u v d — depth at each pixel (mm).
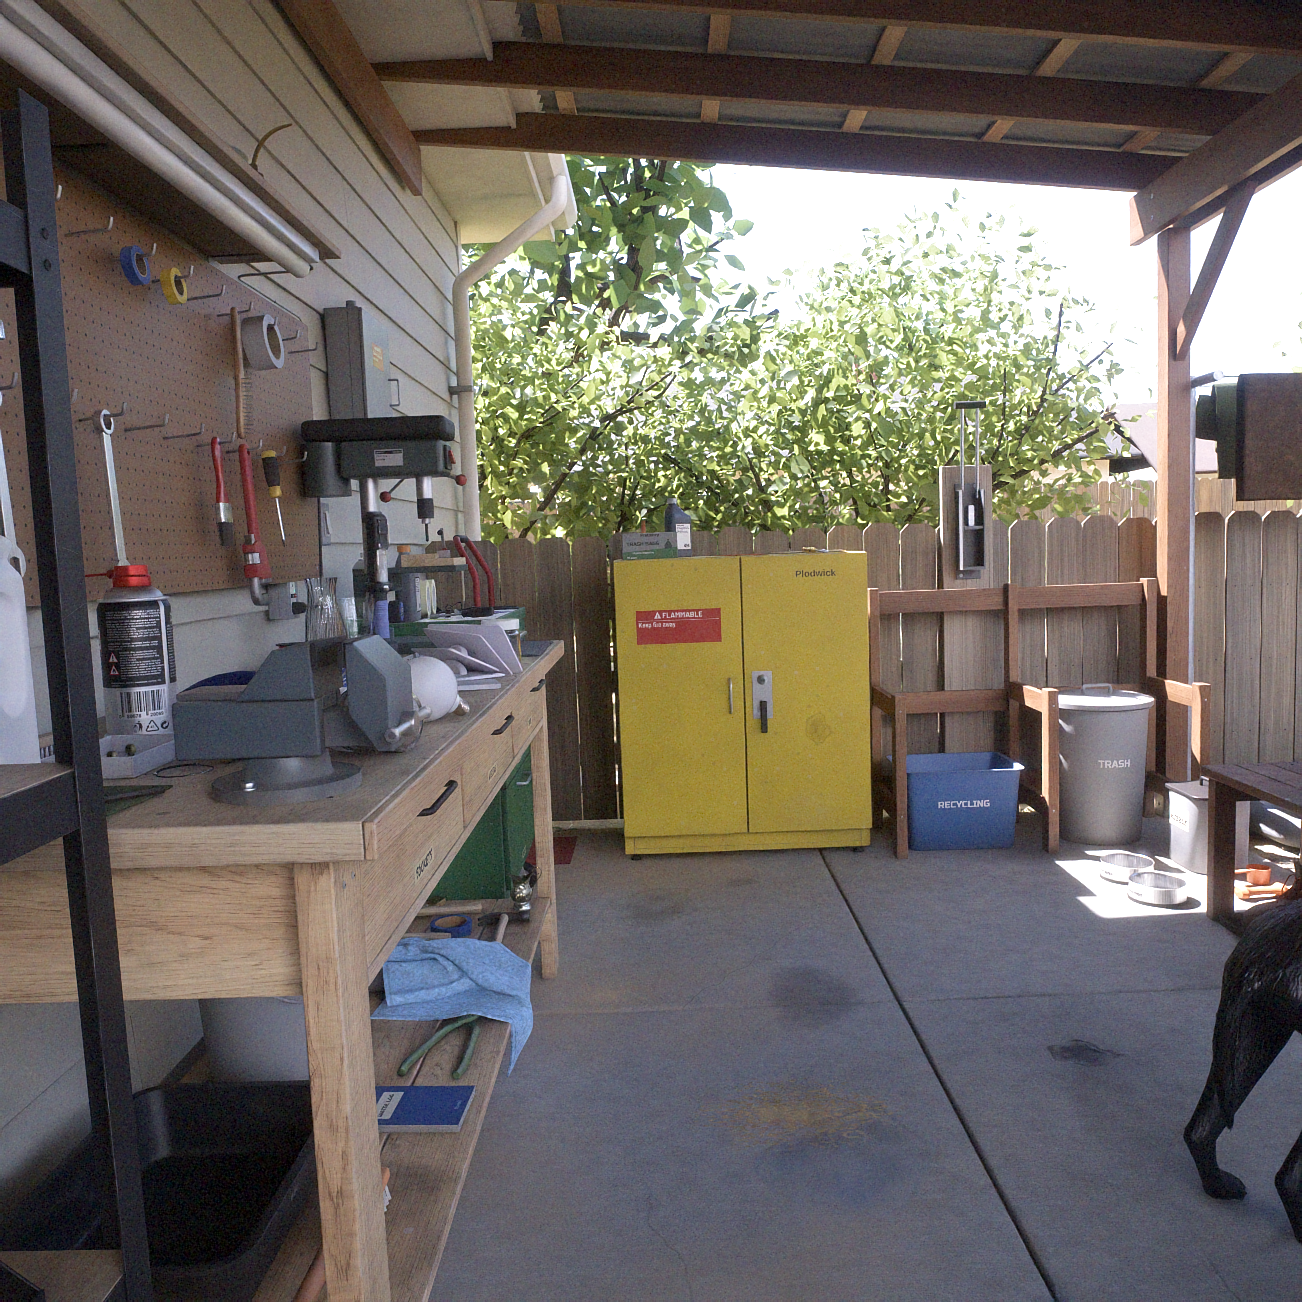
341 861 955
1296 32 2919
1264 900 3170
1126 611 4246
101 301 1691
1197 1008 2473
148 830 952
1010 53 3400
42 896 1014
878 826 4145
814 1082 2209
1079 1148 1928
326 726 1072
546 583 4245
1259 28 2918
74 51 1279
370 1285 1048
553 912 2803
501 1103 2172
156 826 956
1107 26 2920
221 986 1022
